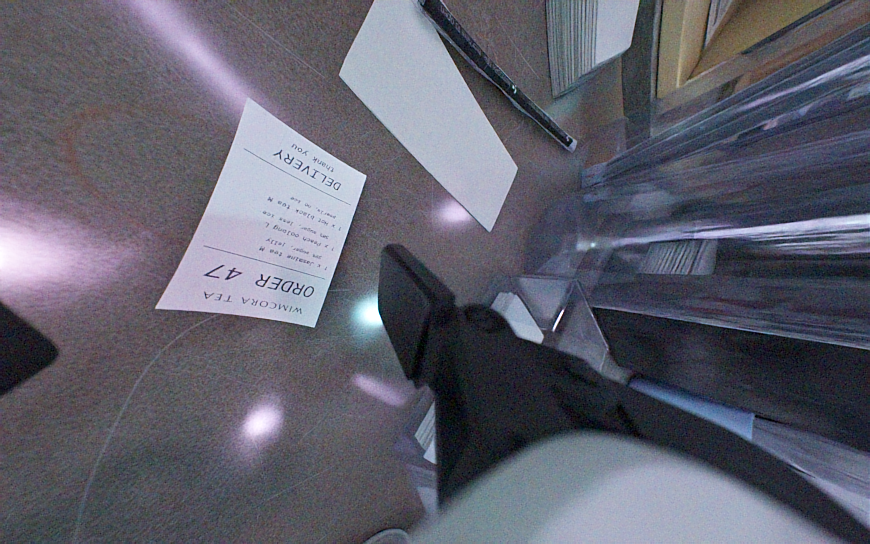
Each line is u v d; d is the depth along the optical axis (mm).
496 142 193
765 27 340
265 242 108
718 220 299
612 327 343
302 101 112
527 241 240
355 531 153
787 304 220
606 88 298
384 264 69
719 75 333
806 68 194
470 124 174
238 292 104
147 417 96
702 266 293
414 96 144
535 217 244
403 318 56
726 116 212
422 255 162
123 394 92
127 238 88
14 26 79
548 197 254
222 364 105
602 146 316
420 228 159
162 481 101
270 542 126
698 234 300
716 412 396
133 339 91
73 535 93
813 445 357
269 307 111
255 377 112
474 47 156
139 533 100
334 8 118
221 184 96
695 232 303
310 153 115
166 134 91
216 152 97
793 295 223
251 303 107
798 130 499
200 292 96
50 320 83
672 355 318
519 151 215
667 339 299
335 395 135
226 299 101
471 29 167
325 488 138
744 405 321
